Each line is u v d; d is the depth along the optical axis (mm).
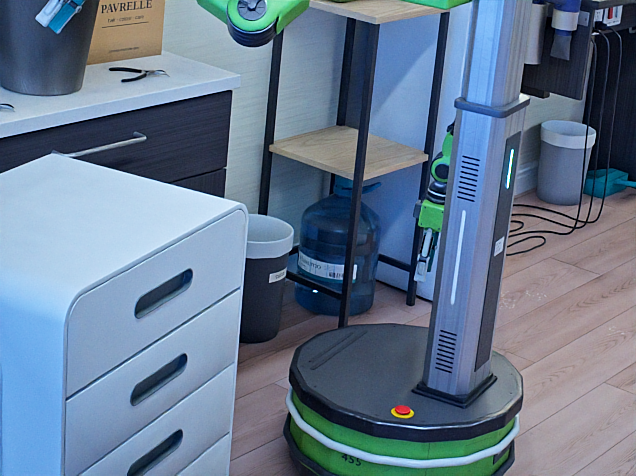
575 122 5342
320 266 4025
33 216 2147
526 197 5290
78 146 2816
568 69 4736
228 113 3167
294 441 3145
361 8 3789
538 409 3648
